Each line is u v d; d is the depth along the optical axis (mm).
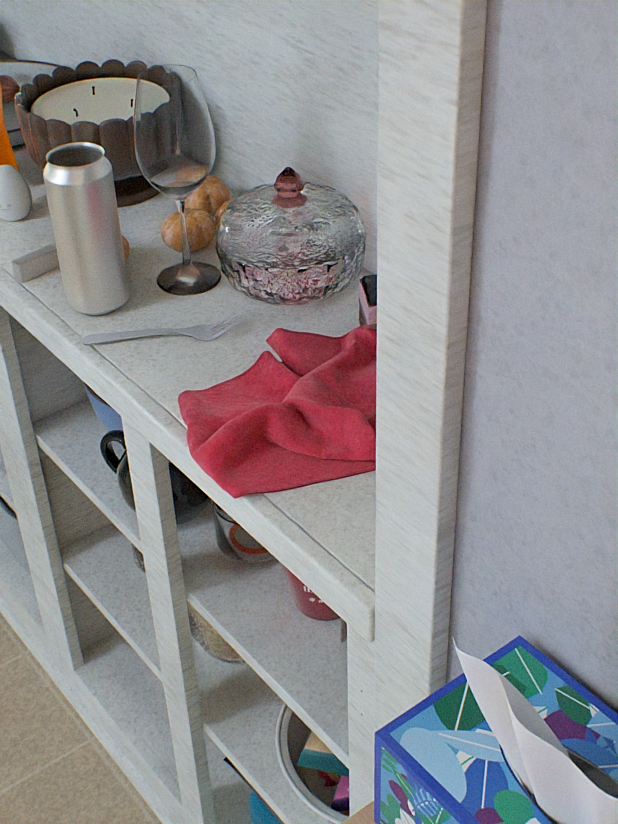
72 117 1379
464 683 714
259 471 1003
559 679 715
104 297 1196
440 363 684
